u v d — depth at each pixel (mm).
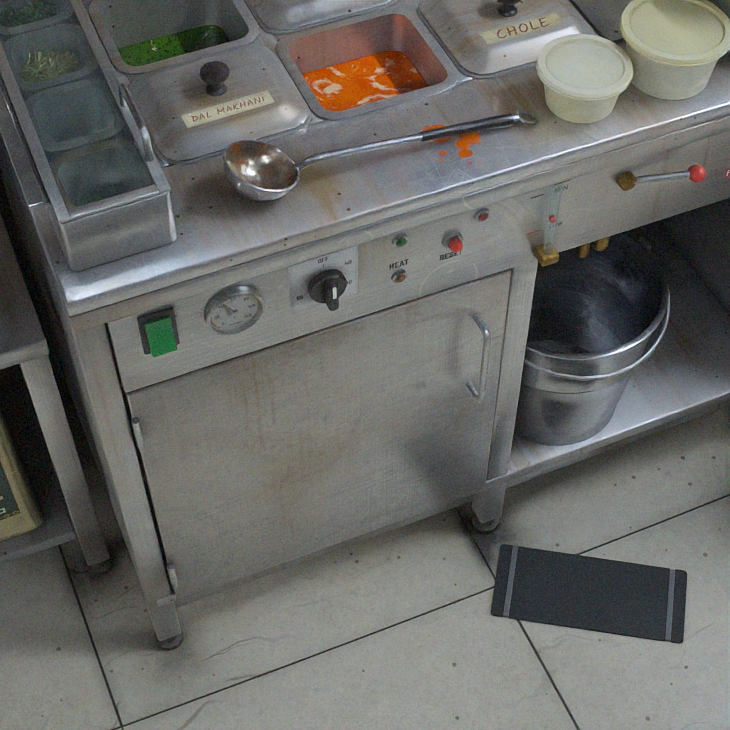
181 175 1438
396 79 1606
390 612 2063
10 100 1406
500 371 1808
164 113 1469
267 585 2093
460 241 1539
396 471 1886
